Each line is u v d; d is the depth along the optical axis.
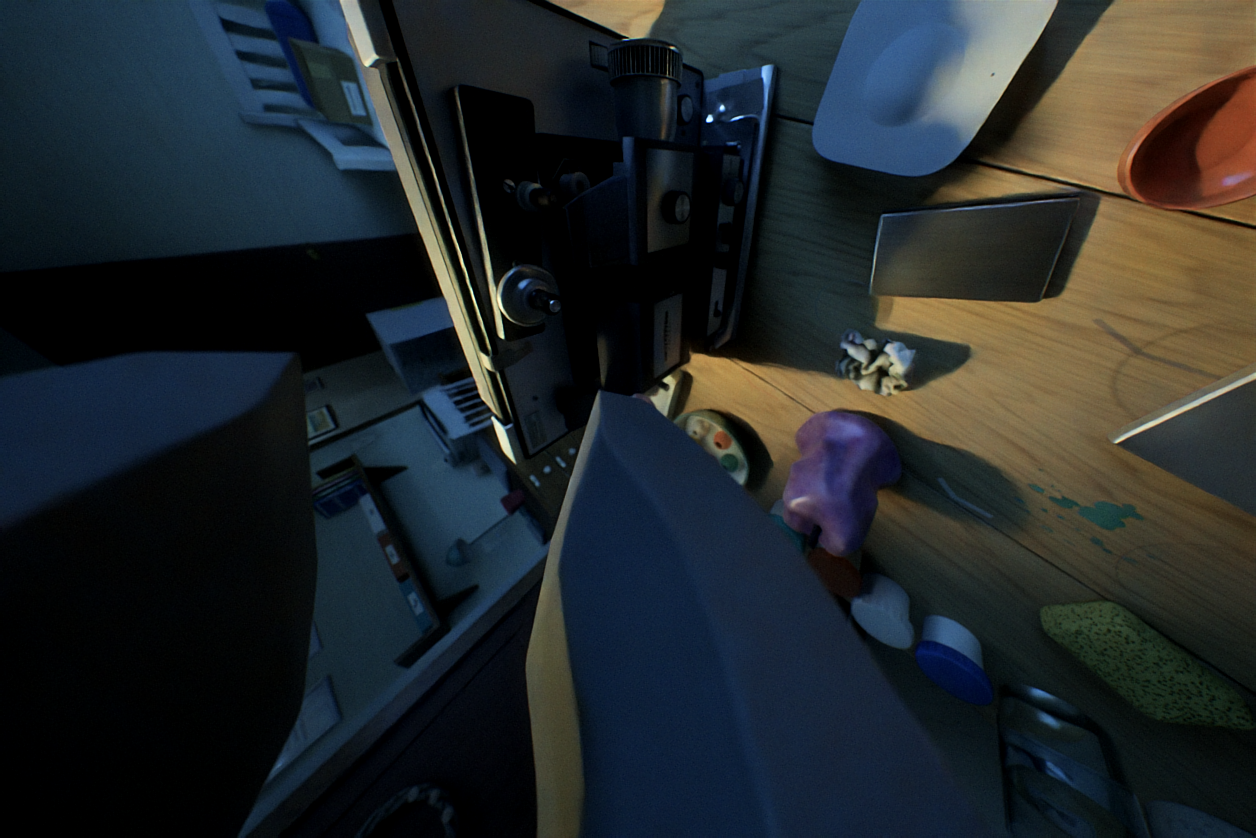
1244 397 0.162
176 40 1.471
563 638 0.056
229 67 1.577
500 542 1.727
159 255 1.738
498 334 0.198
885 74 0.188
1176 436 0.181
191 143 1.635
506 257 0.178
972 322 0.226
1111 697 0.262
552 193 0.158
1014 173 0.189
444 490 1.873
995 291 0.205
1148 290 0.174
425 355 2.204
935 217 0.210
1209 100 0.139
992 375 0.231
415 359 2.164
